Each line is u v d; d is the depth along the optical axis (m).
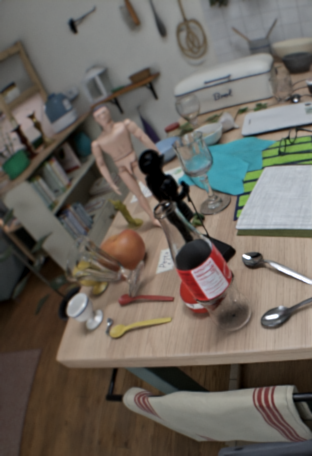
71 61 1.108
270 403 0.442
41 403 1.422
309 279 0.461
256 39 1.221
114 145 0.426
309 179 0.592
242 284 0.479
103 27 0.994
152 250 0.562
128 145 0.445
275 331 0.426
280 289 0.463
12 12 0.612
